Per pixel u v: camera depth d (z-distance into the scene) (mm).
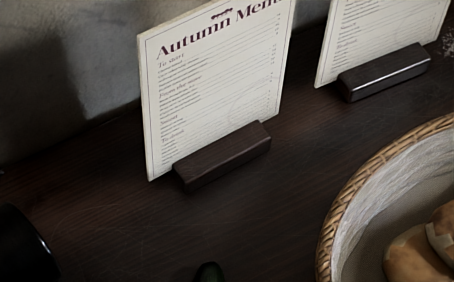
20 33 766
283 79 942
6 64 787
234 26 737
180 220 847
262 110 877
